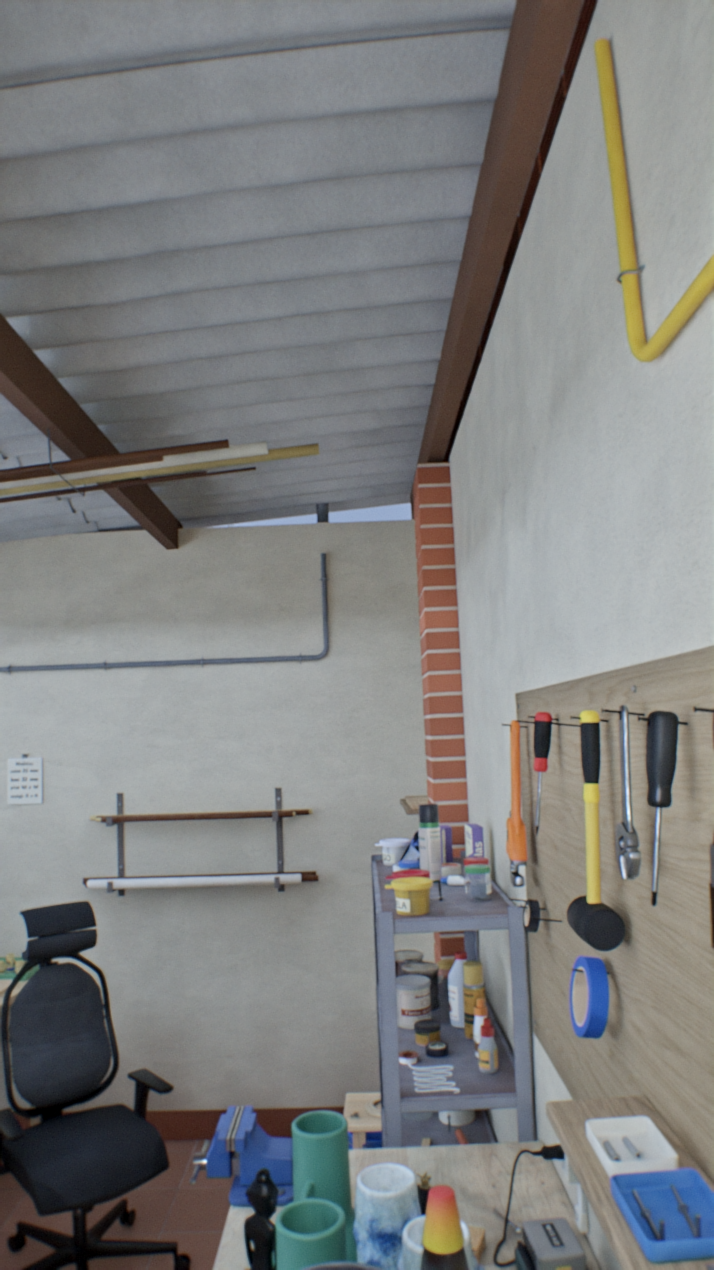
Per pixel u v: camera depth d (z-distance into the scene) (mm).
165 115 1361
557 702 1428
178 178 1532
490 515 2136
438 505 2933
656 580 976
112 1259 2647
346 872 3631
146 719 3716
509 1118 2146
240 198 1667
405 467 3474
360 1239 1113
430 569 2901
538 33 1105
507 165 1390
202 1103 3518
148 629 3764
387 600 3770
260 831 3654
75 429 2409
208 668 3741
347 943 3595
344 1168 1220
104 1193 2352
